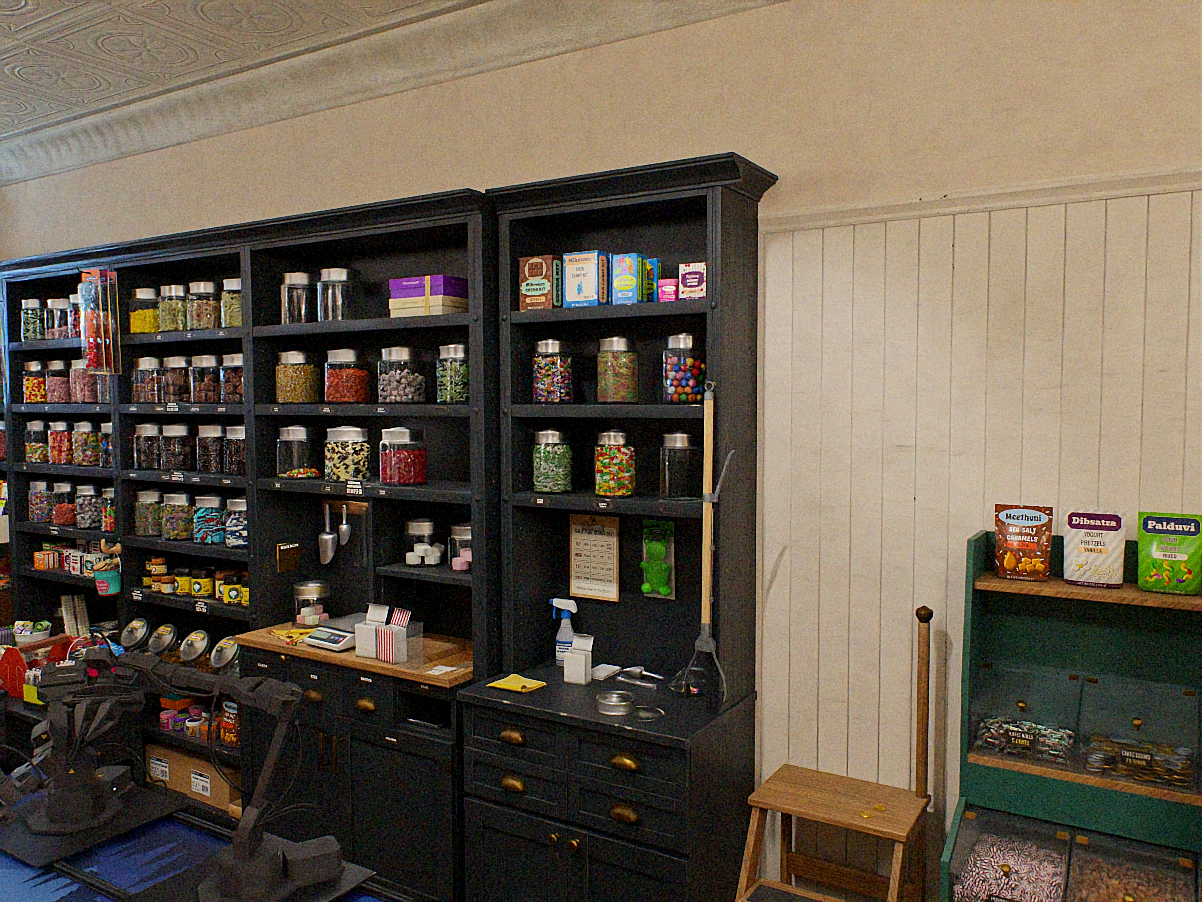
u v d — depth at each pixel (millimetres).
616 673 3145
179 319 4005
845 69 2717
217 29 3436
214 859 2152
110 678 1903
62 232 4903
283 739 2003
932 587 2661
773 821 2954
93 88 4082
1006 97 2496
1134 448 2381
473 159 3450
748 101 2878
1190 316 2304
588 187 2834
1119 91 2359
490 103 3396
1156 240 2333
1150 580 2270
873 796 2631
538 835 2843
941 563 2645
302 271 3864
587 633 3279
